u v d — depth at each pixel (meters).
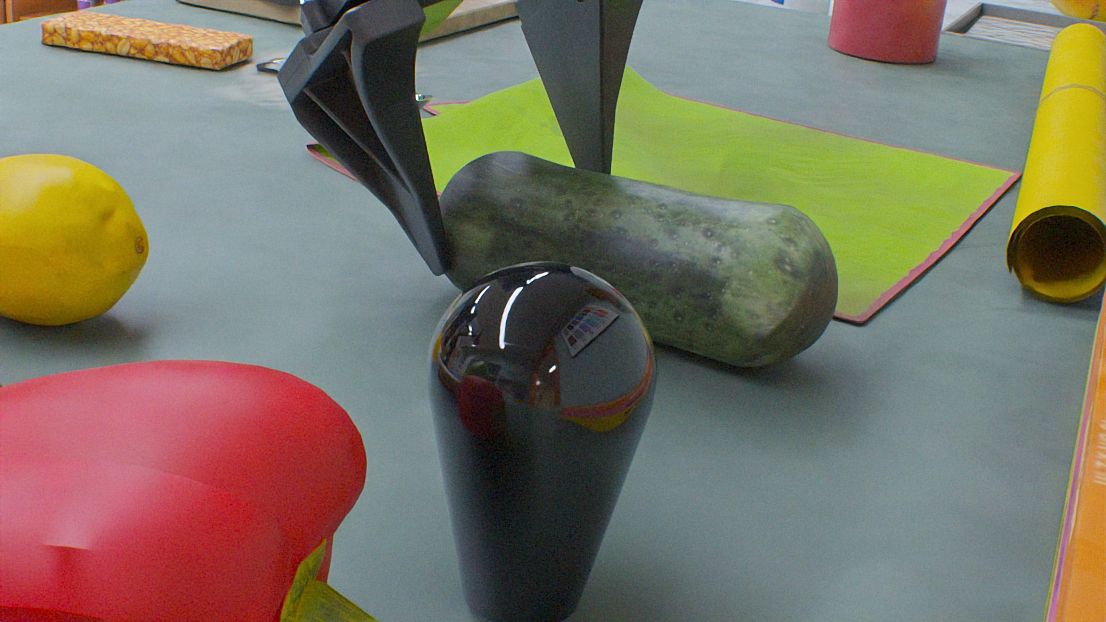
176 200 0.547
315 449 0.234
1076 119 0.653
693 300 0.423
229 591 0.213
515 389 0.266
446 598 0.309
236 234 0.517
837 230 0.582
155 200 0.545
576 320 0.271
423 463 0.366
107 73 0.730
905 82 0.898
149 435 0.226
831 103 0.819
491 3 0.952
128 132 0.630
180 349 0.418
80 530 0.209
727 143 0.687
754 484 0.372
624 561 0.330
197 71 0.751
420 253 0.466
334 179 0.591
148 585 0.207
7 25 0.818
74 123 0.636
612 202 0.440
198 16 0.891
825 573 0.333
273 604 0.222
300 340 0.432
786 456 0.389
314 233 0.525
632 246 0.432
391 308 0.463
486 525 0.285
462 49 0.866
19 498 0.214
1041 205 0.519
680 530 0.346
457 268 0.458
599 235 0.436
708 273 0.421
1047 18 1.420
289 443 0.231
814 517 0.358
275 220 0.535
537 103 0.681
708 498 0.362
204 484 0.222
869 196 0.635
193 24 0.866
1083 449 0.334
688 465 0.379
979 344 0.481
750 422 0.407
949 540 0.353
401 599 0.307
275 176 0.588
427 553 0.326
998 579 0.337
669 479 0.370
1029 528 0.362
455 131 0.653
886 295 0.514
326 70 0.421
